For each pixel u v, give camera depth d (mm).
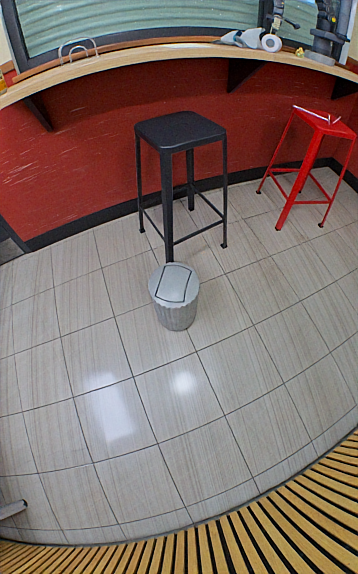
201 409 839
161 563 348
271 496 545
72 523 576
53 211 1117
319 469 551
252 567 237
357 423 732
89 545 515
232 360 932
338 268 1134
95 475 705
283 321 1004
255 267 1154
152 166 1150
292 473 673
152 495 668
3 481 635
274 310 1034
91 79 654
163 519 612
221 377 900
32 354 961
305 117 794
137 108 843
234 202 1399
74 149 889
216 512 620
